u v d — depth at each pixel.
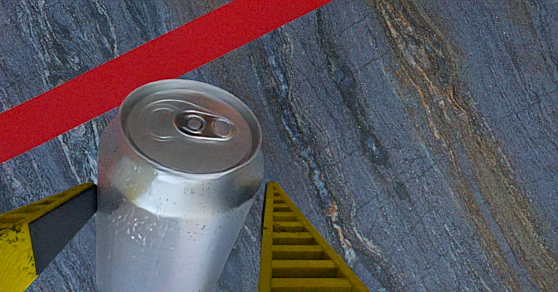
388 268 0.243
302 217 0.116
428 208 0.247
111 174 0.130
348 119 0.255
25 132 0.258
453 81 0.257
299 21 0.264
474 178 0.248
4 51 0.266
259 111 0.257
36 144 0.257
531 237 0.243
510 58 0.258
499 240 0.243
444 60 0.259
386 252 0.244
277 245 0.097
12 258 0.109
